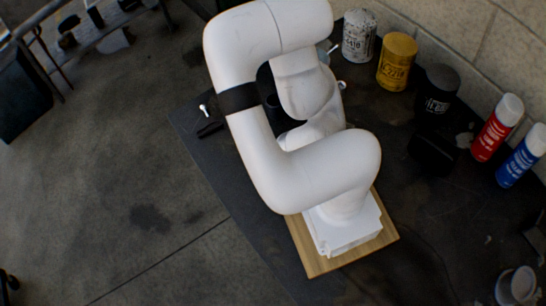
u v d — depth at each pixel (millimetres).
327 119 555
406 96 790
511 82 578
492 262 517
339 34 951
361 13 770
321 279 567
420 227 596
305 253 589
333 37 945
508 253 518
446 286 514
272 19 351
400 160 690
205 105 818
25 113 2052
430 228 591
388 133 734
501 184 606
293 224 625
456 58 710
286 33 360
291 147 558
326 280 565
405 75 746
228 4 1871
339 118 575
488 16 544
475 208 595
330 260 575
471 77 696
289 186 369
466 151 678
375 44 912
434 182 648
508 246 527
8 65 1692
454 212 600
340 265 567
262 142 360
